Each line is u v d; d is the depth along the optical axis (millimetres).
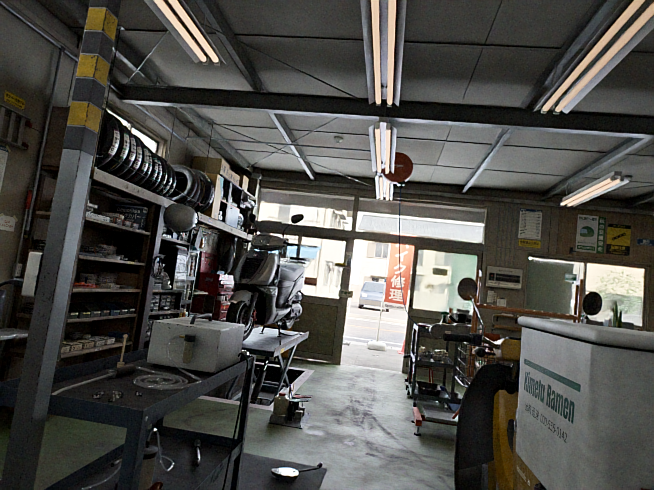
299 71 3230
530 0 2388
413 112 3586
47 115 3110
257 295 4297
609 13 2414
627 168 4814
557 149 4486
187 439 1678
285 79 3679
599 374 778
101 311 3351
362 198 6709
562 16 2485
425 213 7423
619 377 765
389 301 8606
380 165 4299
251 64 3475
